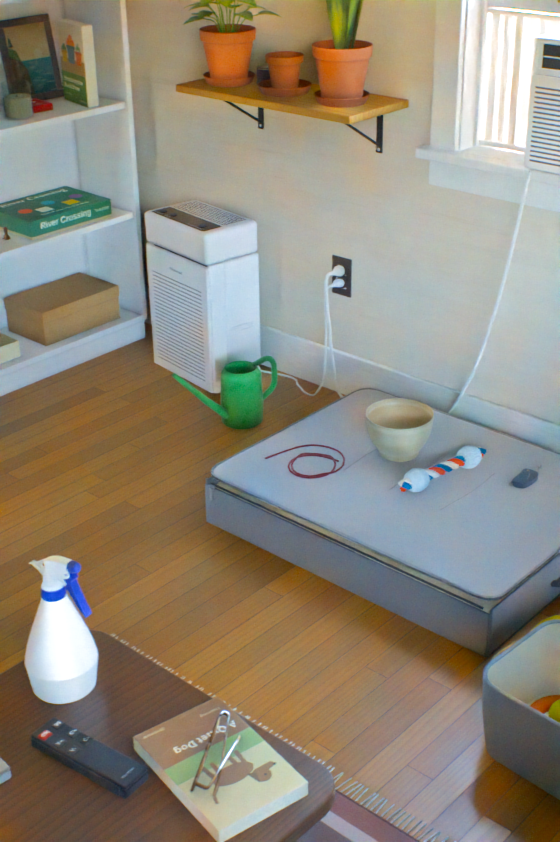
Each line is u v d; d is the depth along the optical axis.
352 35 2.911
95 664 1.671
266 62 3.034
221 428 3.319
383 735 2.213
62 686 1.641
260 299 3.618
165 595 2.615
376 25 2.985
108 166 3.691
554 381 3.004
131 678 1.711
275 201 3.432
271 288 3.569
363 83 2.929
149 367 3.688
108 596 2.614
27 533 2.847
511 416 3.115
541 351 2.998
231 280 3.378
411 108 3.002
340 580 2.621
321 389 3.535
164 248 3.472
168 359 3.610
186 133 3.579
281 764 1.522
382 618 2.532
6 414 3.411
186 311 3.450
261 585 2.645
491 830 2.005
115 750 1.551
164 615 2.550
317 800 1.496
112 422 3.359
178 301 3.466
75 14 3.545
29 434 3.300
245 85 3.171
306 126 3.254
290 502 2.679
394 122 3.053
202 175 3.596
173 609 2.569
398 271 3.217
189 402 3.467
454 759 2.155
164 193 3.740
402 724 2.239
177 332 3.523
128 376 3.631
